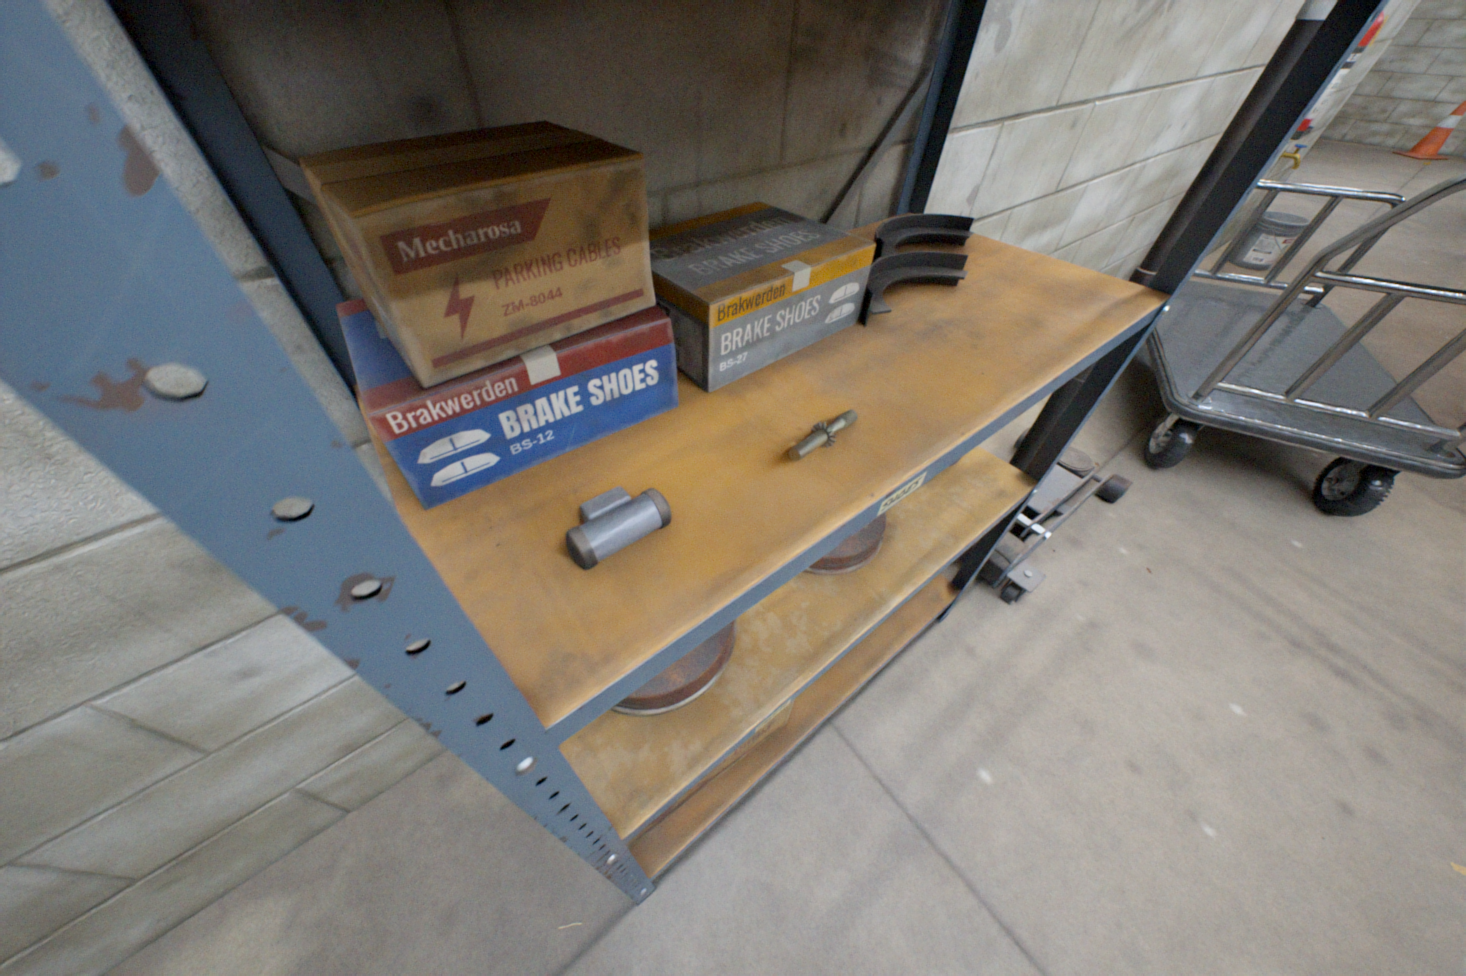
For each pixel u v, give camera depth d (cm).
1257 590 133.4
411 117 43.7
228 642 61.4
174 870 77.5
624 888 69.5
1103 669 117.9
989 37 81.3
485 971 81.5
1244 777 101.6
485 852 92.8
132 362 8.7
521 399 38.0
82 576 48.3
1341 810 97.5
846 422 45.0
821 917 86.3
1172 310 190.2
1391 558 141.0
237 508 11.1
